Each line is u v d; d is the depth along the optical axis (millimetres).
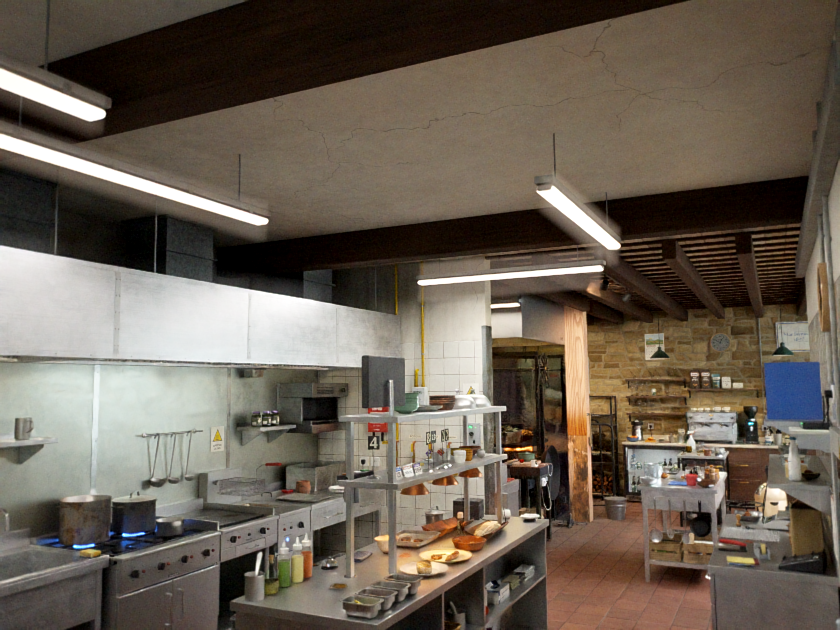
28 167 3735
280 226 5176
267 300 5004
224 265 5883
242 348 4741
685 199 4307
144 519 4682
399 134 3303
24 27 2289
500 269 5599
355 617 2903
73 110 2151
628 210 4453
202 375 5718
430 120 3132
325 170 3843
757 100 2948
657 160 3731
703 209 4257
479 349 6418
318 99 2890
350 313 5982
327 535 6963
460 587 3937
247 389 6197
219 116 3060
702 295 8070
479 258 6492
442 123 3170
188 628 4420
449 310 6583
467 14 1800
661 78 2725
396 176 3967
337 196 4373
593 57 2543
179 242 4867
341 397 7024
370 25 1928
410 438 6650
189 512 5383
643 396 11337
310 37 2016
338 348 5786
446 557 3764
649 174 3981
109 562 4023
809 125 3244
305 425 6380
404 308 6794
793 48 2491
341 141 3389
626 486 10994
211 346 4481
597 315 10240
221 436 5871
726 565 3661
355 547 6814
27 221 3873
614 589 6372
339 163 3724
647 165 3816
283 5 2069
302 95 2848
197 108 2354
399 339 6743
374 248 5254
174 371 5453
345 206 4619
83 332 3653
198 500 5508
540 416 9250
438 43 1924
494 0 1769
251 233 5402
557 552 7790
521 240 4751
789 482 3603
